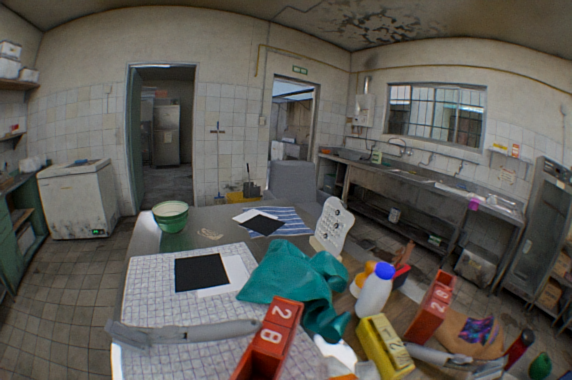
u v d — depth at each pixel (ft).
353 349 1.011
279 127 22.529
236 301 1.379
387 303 1.398
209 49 7.049
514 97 3.304
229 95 8.180
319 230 2.251
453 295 4.137
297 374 0.845
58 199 4.119
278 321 0.928
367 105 9.599
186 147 18.770
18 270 1.637
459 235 6.037
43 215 4.053
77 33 3.551
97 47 4.540
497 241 4.604
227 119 8.496
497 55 3.333
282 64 8.824
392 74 8.391
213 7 6.210
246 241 2.255
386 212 9.781
